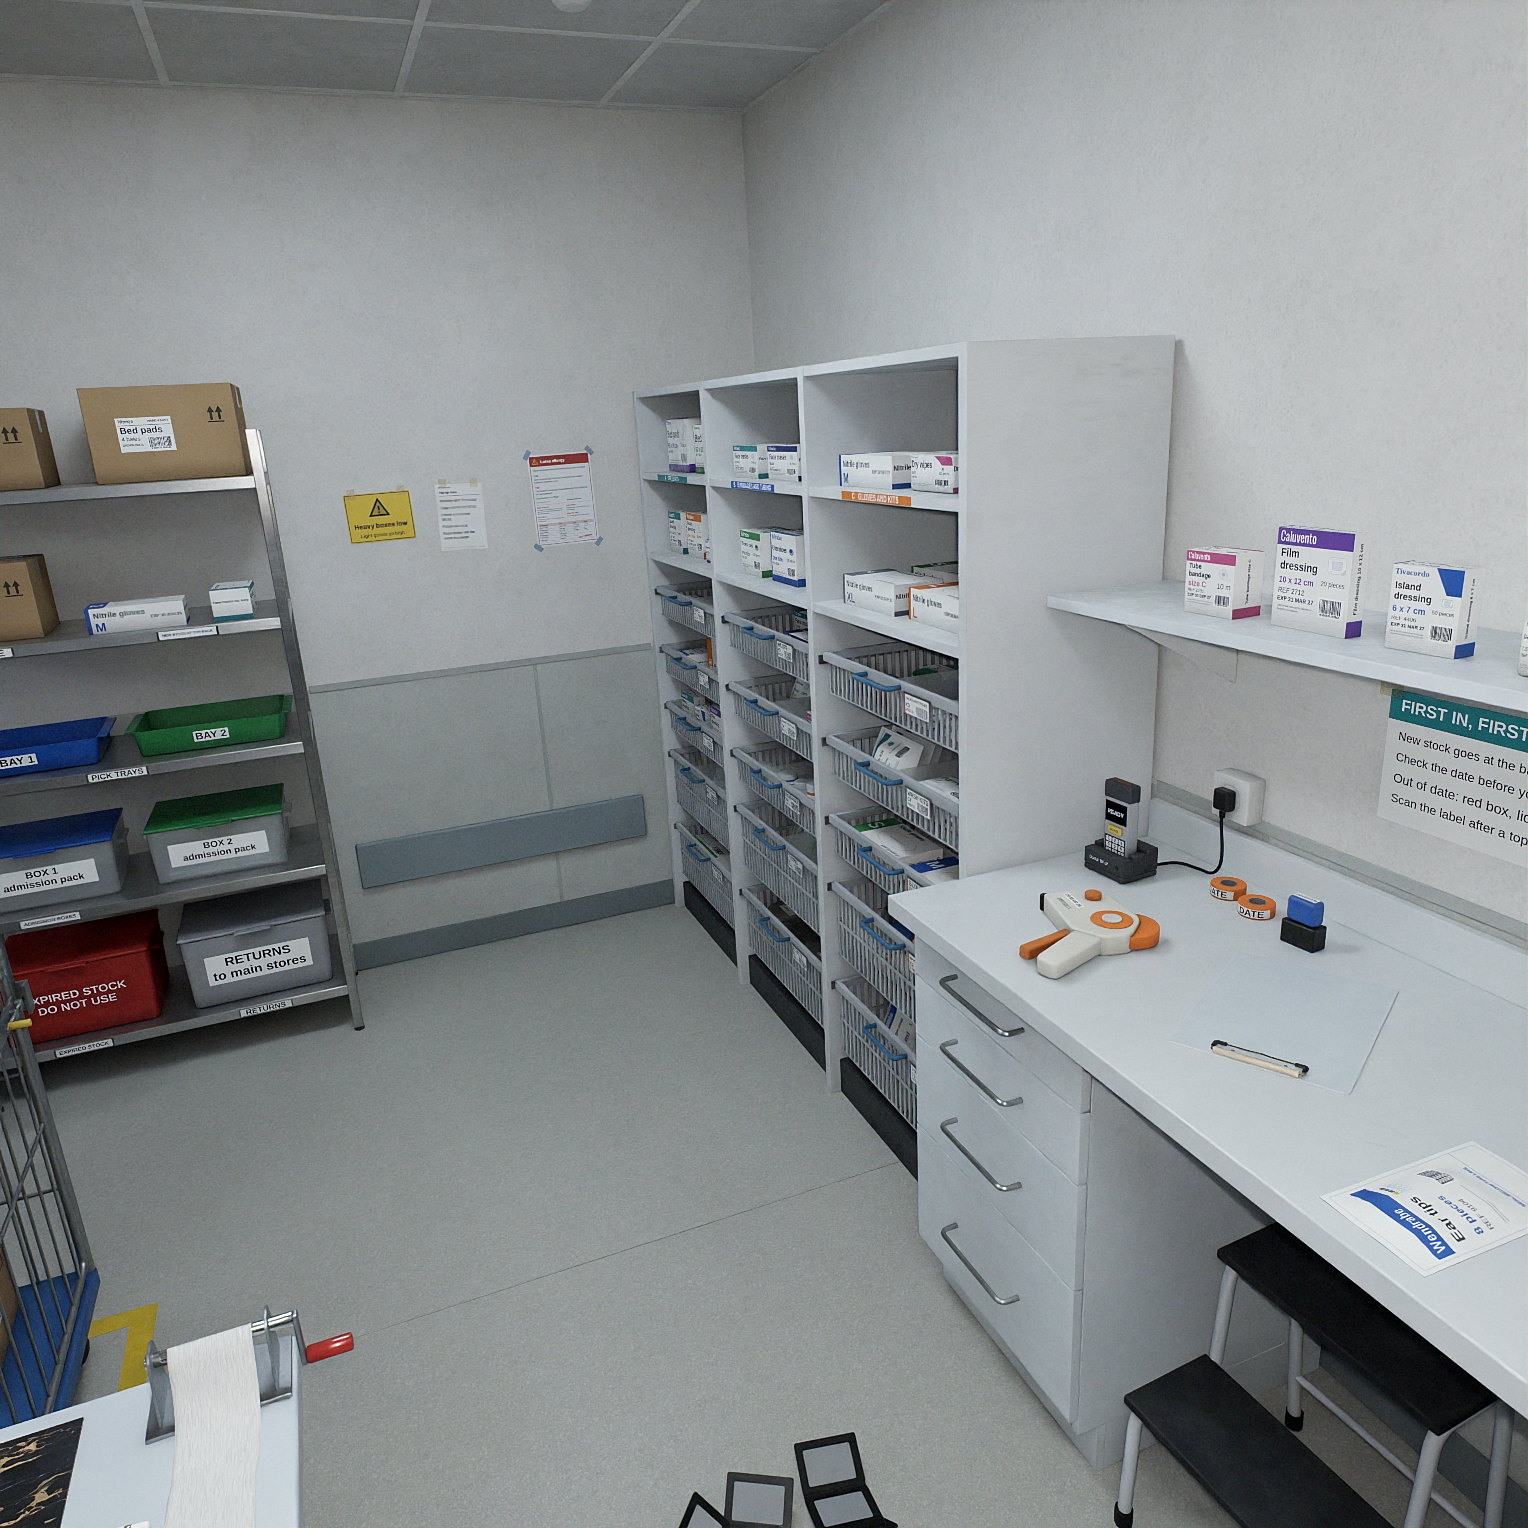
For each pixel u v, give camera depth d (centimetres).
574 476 368.1
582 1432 202.5
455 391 347.7
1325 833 187.6
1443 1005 158.6
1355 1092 140.3
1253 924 185.7
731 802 340.4
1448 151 150.2
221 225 313.4
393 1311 232.9
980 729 205.2
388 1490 193.4
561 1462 196.8
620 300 359.5
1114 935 176.8
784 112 330.6
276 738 320.5
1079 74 213.2
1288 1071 143.5
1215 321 192.0
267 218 317.2
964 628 199.1
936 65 255.8
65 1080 325.8
